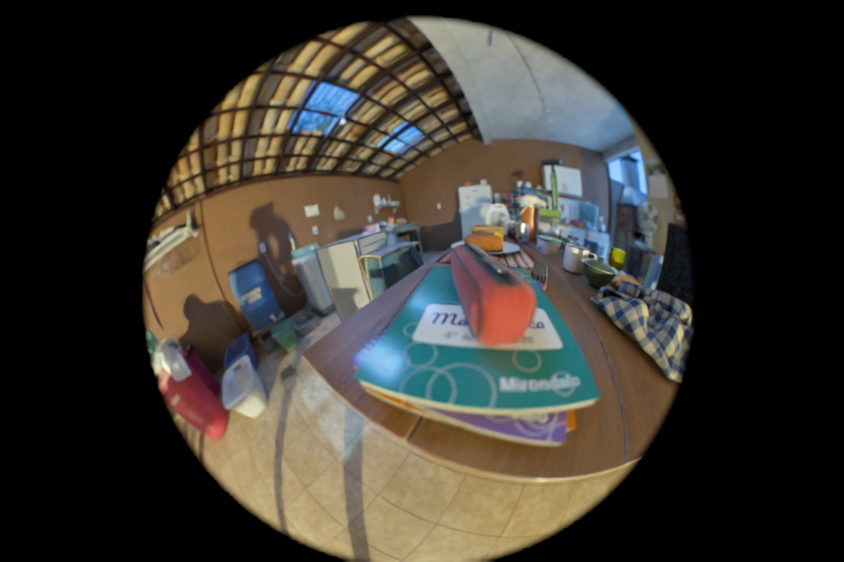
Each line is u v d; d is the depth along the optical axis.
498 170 2.267
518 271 0.256
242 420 0.382
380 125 1.327
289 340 1.167
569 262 0.301
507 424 0.068
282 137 0.676
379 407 0.116
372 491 0.284
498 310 0.092
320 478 0.284
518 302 0.090
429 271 0.303
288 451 0.363
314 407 0.695
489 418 0.076
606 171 0.844
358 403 0.119
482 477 0.314
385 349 0.134
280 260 1.501
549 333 0.113
